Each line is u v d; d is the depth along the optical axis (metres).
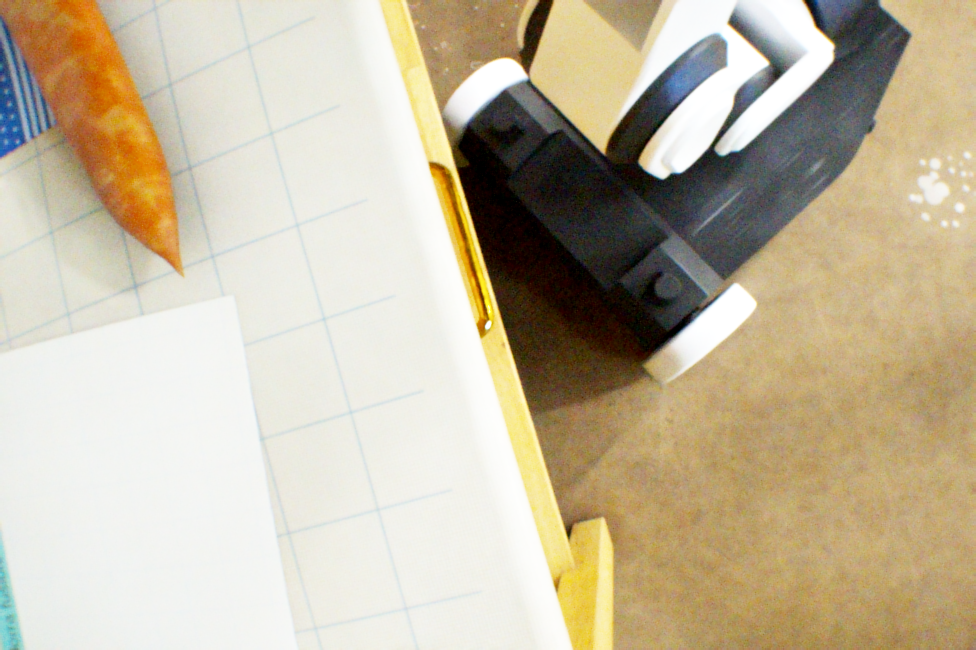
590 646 0.660
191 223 0.342
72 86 0.320
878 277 1.083
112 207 0.316
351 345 0.323
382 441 0.320
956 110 1.051
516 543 0.307
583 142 1.009
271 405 0.332
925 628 1.062
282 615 0.330
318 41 0.327
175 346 0.343
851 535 1.092
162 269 0.346
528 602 0.306
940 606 1.057
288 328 0.331
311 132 0.328
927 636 1.061
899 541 1.074
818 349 1.105
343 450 0.324
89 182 0.357
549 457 1.201
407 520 0.317
